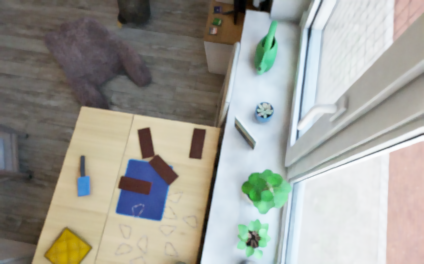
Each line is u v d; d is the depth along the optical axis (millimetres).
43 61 2106
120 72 2075
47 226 1087
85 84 1850
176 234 1072
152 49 2119
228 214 962
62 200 1111
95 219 1091
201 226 1079
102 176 1133
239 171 999
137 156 1152
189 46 2121
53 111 2004
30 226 1806
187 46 2122
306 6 1060
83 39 1652
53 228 1085
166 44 2128
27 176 1847
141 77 1900
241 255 929
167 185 1116
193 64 2083
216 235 945
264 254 928
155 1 2227
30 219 1817
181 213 1092
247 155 1013
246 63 1106
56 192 1120
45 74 2078
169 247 1061
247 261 871
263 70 1012
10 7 2231
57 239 1056
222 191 982
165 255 1054
